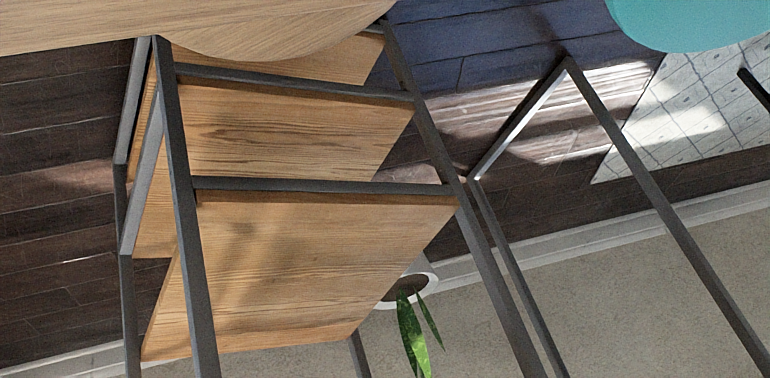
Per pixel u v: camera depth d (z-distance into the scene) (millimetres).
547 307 2263
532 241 2397
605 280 2346
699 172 2375
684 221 2518
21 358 1957
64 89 1168
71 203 1435
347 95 1065
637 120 1899
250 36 619
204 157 1056
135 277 1774
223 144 1044
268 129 1047
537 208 2202
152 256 1253
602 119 1437
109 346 2043
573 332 2214
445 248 2242
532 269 2351
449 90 1516
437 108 1559
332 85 1056
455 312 2226
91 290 1760
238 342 1181
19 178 1320
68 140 1275
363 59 1250
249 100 978
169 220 1172
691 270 2399
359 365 1291
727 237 2501
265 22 611
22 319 1774
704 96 1903
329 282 1089
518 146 1824
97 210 1483
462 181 1891
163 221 1168
